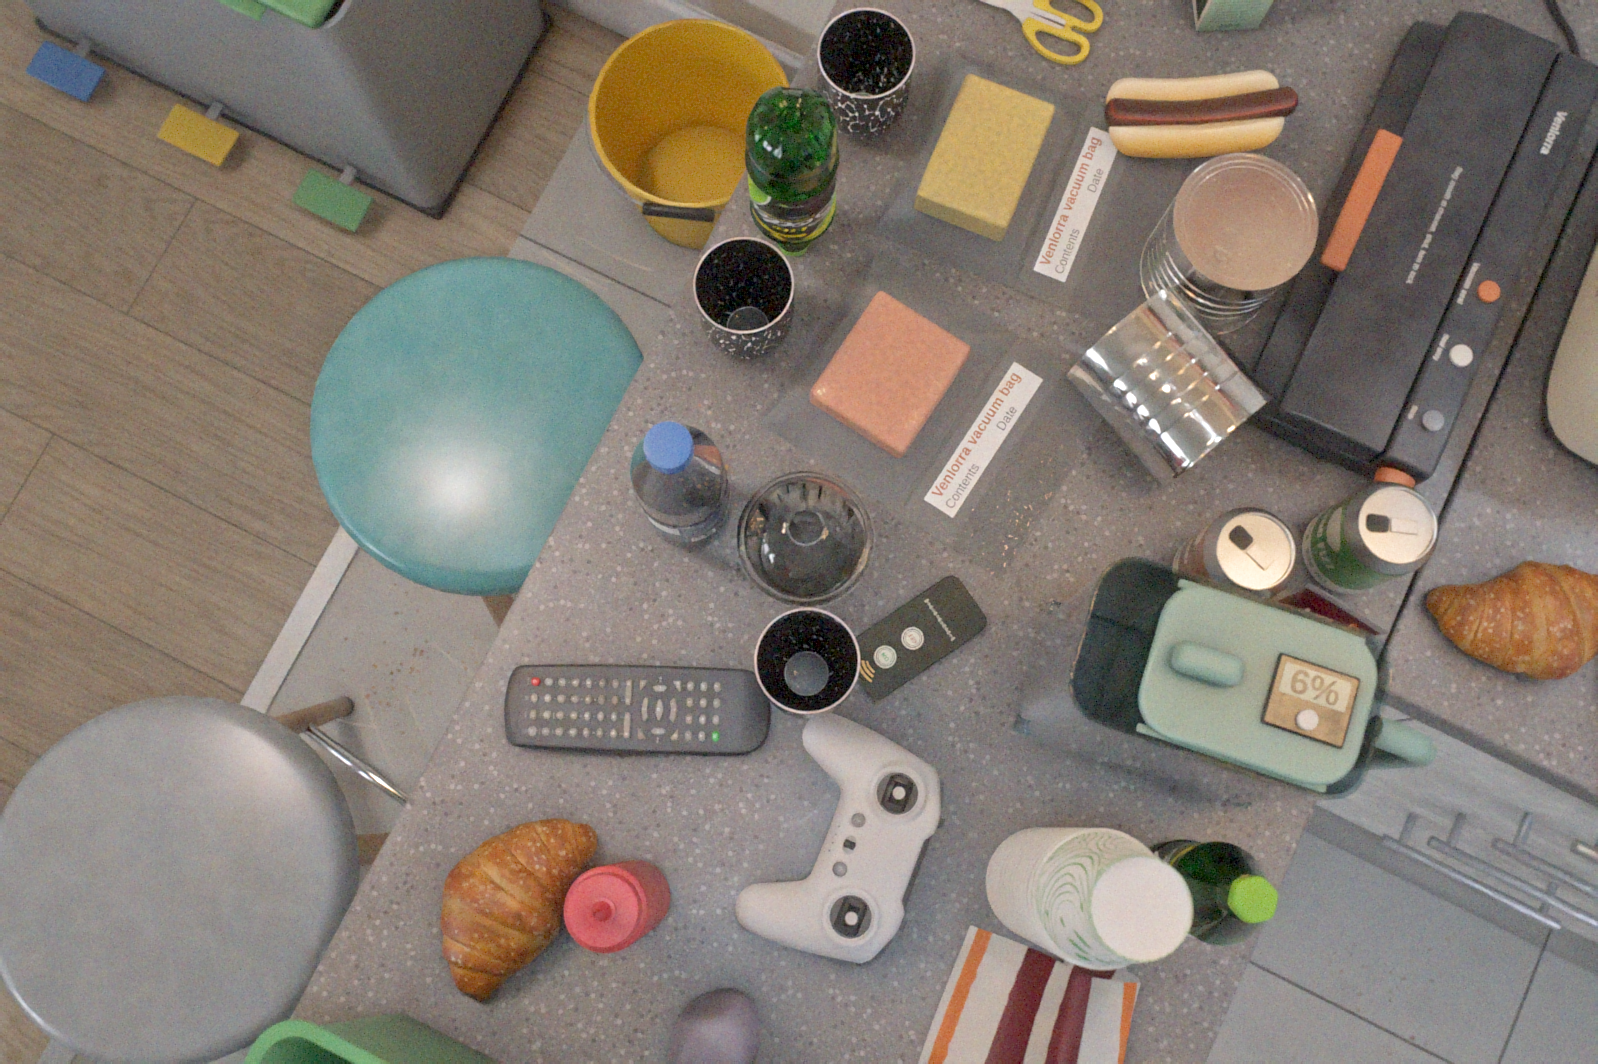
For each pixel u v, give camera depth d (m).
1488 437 1.181
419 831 1.125
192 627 2.067
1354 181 1.194
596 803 1.129
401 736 2.041
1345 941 1.993
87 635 2.065
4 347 2.140
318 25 1.656
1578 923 1.780
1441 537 1.166
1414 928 1.996
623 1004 1.103
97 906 1.368
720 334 1.109
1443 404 1.121
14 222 2.174
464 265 1.481
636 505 1.170
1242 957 1.109
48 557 2.085
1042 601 1.157
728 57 2.028
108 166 2.190
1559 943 1.992
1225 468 1.176
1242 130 1.179
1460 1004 1.978
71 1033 1.348
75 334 2.144
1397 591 1.158
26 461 2.110
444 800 1.129
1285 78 1.236
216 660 2.059
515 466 1.442
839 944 1.067
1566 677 1.124
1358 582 1.099
